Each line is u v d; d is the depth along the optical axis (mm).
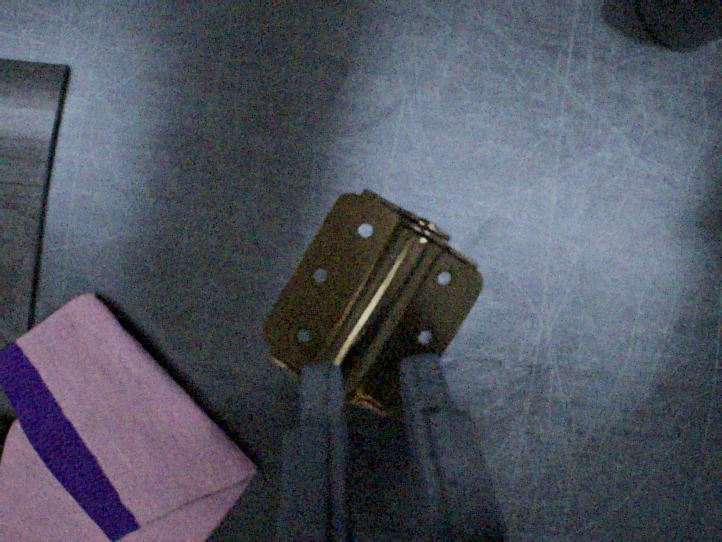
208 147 198
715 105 201
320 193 201
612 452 213
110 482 204
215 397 207
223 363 206
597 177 203
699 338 209
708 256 207
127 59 195
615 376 210
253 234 202
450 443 124
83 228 200
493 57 198
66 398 200
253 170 200
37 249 199
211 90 197
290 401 207
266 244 202
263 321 205
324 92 198
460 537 102
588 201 203
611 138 201
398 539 214
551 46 198
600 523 216
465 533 103
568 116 200
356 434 209
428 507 115
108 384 198
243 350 205
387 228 198
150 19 193
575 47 198
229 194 200
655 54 199
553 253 205
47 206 199
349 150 200
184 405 196
